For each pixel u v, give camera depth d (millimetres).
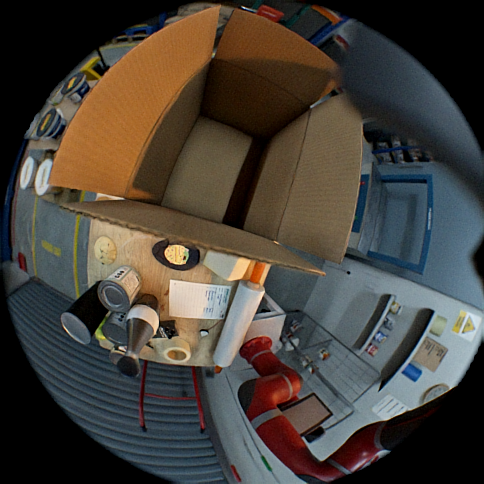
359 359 917
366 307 1209
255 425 201
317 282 1979
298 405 332
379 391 494
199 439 327
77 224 725
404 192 972
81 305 178
